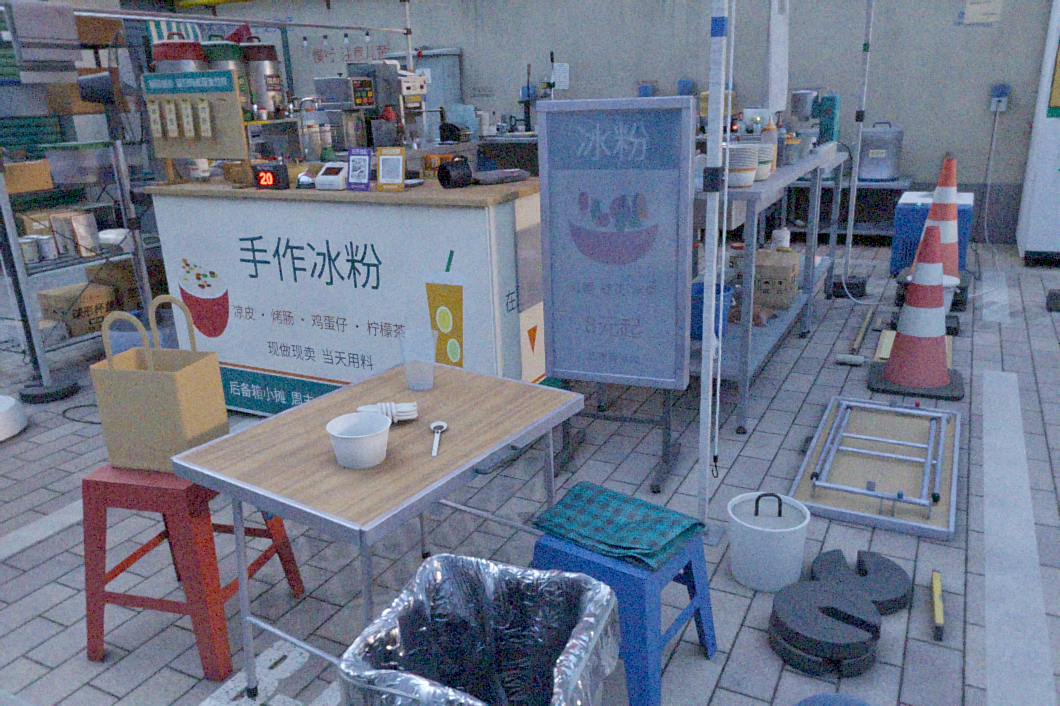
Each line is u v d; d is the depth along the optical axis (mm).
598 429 3024
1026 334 3897
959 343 3809
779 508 2047
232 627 1986
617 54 6757
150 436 1778
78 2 7875
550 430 1849
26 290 3465
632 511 1714
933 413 2938
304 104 8387
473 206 2486
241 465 1546
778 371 3542
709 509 2434
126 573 2231
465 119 6972
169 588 2154
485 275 2538
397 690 1091
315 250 2829
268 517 1533
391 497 1416
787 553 1995
